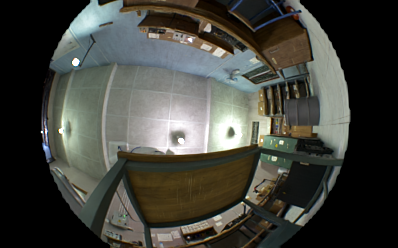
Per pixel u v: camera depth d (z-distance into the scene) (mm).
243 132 3862
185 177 363
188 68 2544
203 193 399
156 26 710
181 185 353
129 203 1194
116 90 1938
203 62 2176
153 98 2419
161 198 307
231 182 486
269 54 678
